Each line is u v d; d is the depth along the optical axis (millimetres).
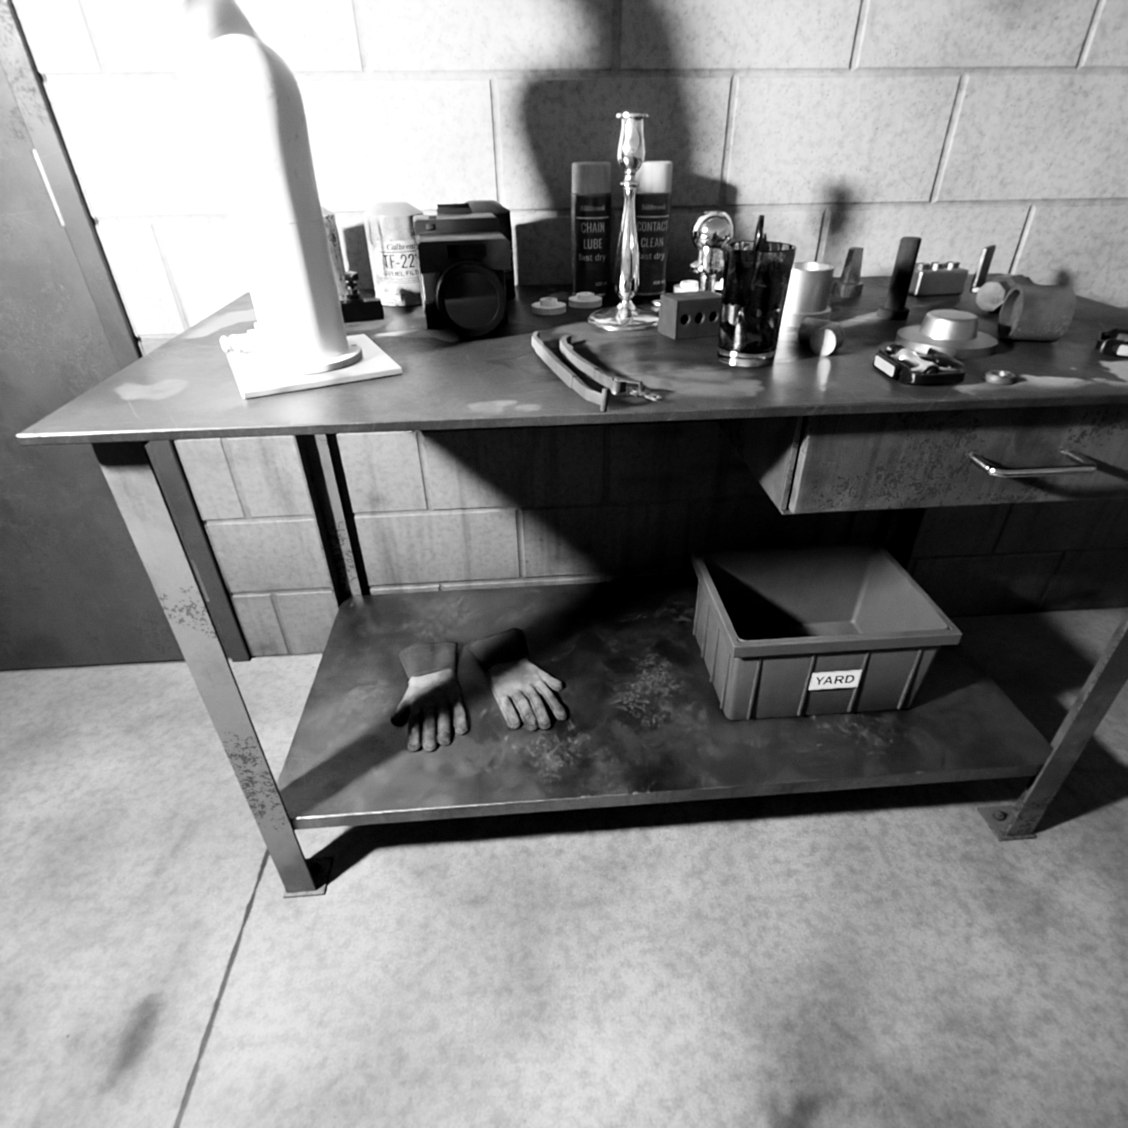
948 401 697
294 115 654
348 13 1011
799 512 796
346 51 1036
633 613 1497
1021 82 1126
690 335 905
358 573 1569
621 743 1181
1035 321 843
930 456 768
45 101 1034
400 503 1476
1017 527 1641
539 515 1519
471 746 1179
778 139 1145
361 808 1074
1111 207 1246
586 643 1411
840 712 1228
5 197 1106
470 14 1023
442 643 1375
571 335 886
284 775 1131
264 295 731
